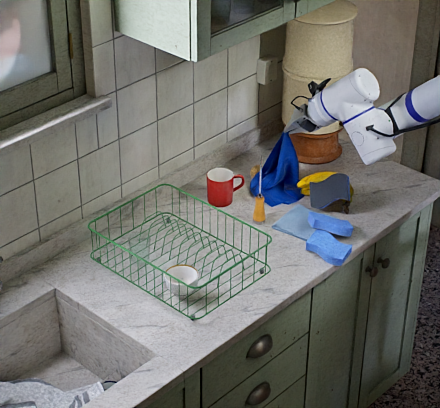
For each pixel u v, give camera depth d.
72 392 2.681
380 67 4.529
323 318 2.959
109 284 2.721
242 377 2.718
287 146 3.035
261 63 3.208
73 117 2.656
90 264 2.796
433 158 4.371
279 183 3.118
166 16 2.533
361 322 3.142
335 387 3.199
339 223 2.882
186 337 2.540
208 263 2.773
